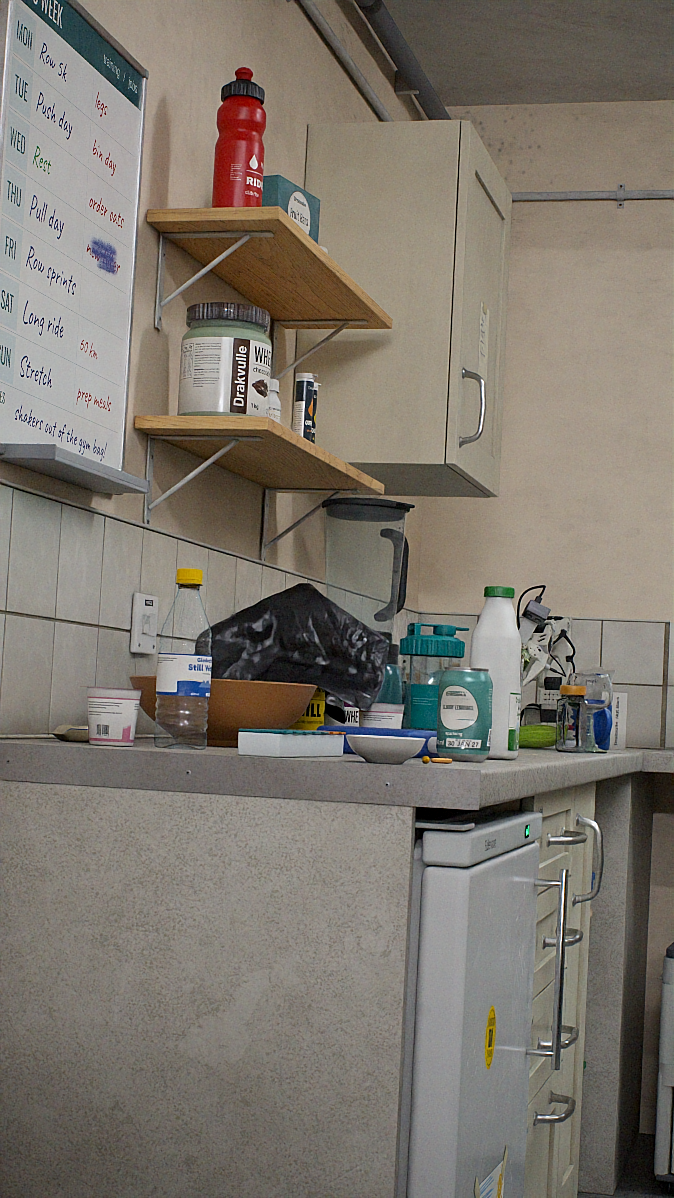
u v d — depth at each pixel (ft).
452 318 11.135
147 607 8.813
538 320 15.072
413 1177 6.371
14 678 7.440
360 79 12.444
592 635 14.755
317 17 11.354
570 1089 10.123
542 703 11.955
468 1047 6.523
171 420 8.656
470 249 11.320
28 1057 6.660
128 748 6.910
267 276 9.759
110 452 8.346
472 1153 6.686
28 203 7.389
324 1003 6.408
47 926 6.678
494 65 14.357
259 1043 6.455
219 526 10.034
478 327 11.818
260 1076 6.446
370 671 8.442
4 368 7.227
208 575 9.789
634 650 14.666
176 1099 6.514
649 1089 14.422
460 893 6.403
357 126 11.363
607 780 12.659
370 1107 6.343
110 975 6.606
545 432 14.993
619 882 12.590
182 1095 6.510
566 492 14.916
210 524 9.883
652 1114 14.402
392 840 6.391
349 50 12.393
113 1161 6.554
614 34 13.570
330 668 8.484
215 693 7.736
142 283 8.769
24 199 7.350
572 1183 10.162
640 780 13.337
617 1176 12.732
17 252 7.305
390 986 6.356
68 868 6.674
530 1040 8.045
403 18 13.475
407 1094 6.434
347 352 11.275
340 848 6.434
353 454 11.221
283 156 10.972
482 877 6.682
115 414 8.390
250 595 10.534
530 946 7.939
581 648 14.769
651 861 14.544
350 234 11.324
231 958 6.501
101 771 6.663
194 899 6.550
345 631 8.492
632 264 14.916
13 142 7.230
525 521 14.981
